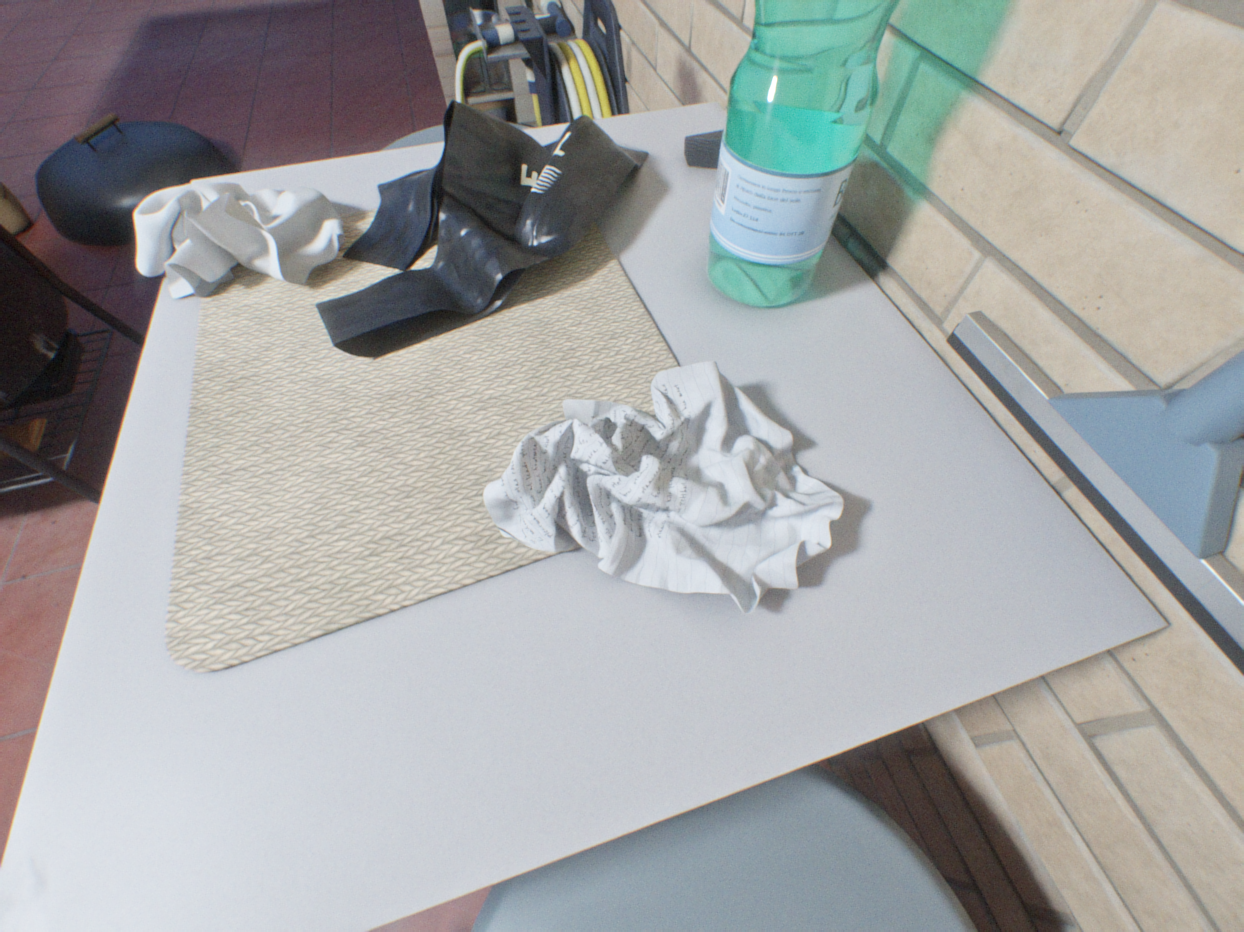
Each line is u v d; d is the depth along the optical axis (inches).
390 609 10.69
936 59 13.10
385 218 17.80
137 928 8.08
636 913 12.37
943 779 20.26
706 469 11.92
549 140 21.40
